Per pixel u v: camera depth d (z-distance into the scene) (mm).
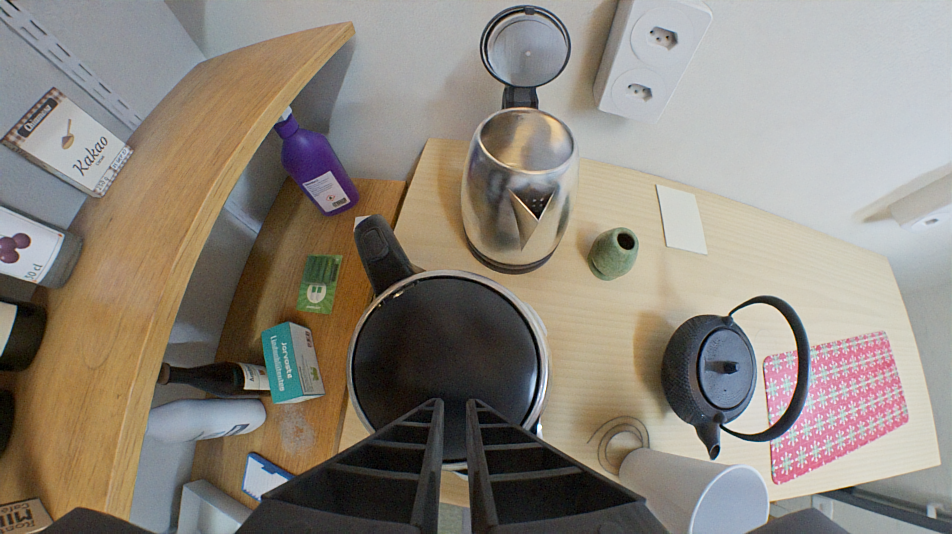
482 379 125
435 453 68
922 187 183
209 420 277
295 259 526
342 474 52
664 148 381
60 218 165
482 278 154
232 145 175
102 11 140
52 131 114
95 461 80
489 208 266
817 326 307
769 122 256
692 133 334
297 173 419
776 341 309
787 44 164
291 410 412
